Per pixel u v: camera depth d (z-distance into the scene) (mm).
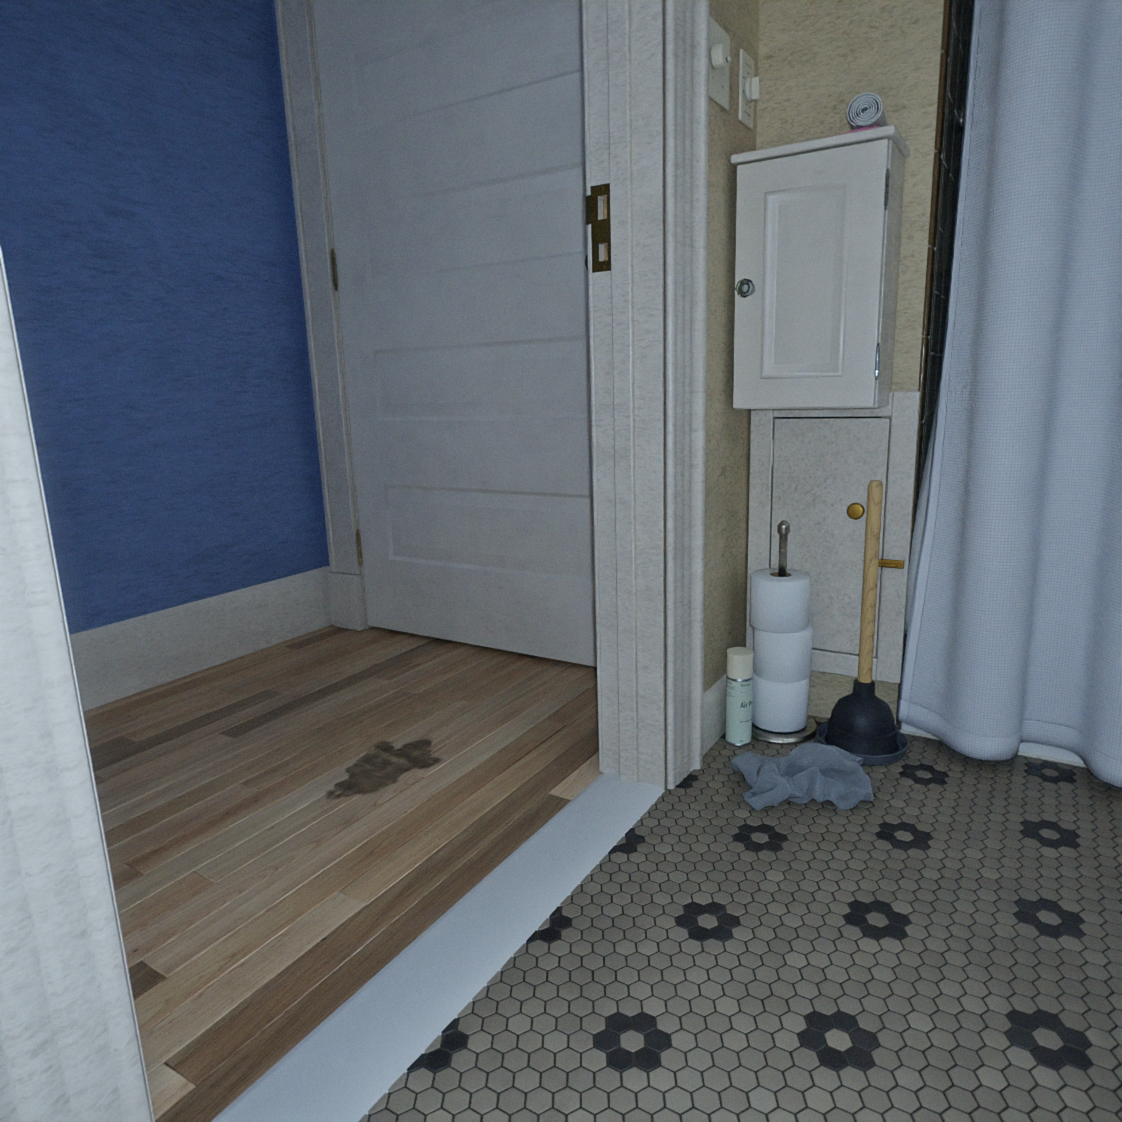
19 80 1574
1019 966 929
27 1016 475
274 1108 768
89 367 1737
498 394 1918
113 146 1739
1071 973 916
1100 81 1215
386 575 2246
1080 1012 860
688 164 1180
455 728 1629
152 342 1853
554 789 1371
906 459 1429
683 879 1111
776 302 1359
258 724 1679
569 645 1956
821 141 1265
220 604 2058
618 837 1217
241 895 1108
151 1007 907
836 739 1460
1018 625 1319
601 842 1198
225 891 1116
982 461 1292
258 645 2168
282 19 2007
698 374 1274
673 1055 821
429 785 1398
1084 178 1237
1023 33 1176
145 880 1147
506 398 1908
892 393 1421
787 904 1051
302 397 2238
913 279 1379
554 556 1928
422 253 1952
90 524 1768
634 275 1196
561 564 1923
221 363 2011
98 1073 517
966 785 1341
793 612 1477
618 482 1269
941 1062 802
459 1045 841
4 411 438
